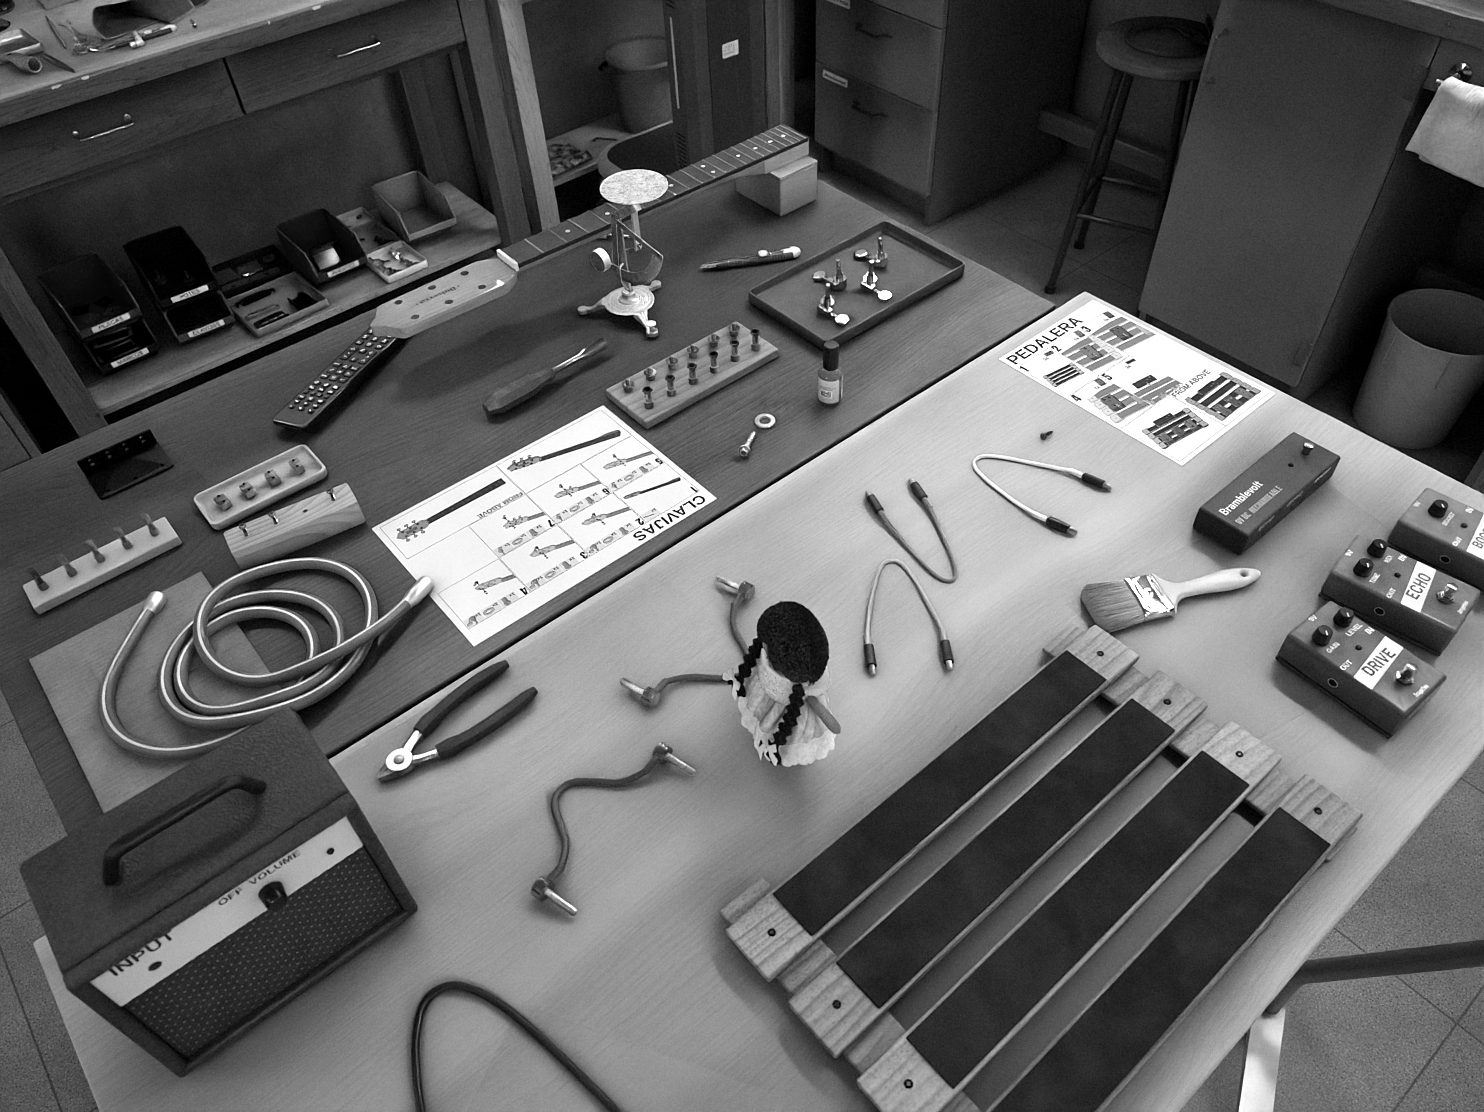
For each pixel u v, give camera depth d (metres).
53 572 1.098
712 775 0.924
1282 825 0.850
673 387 1.248
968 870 0.834
